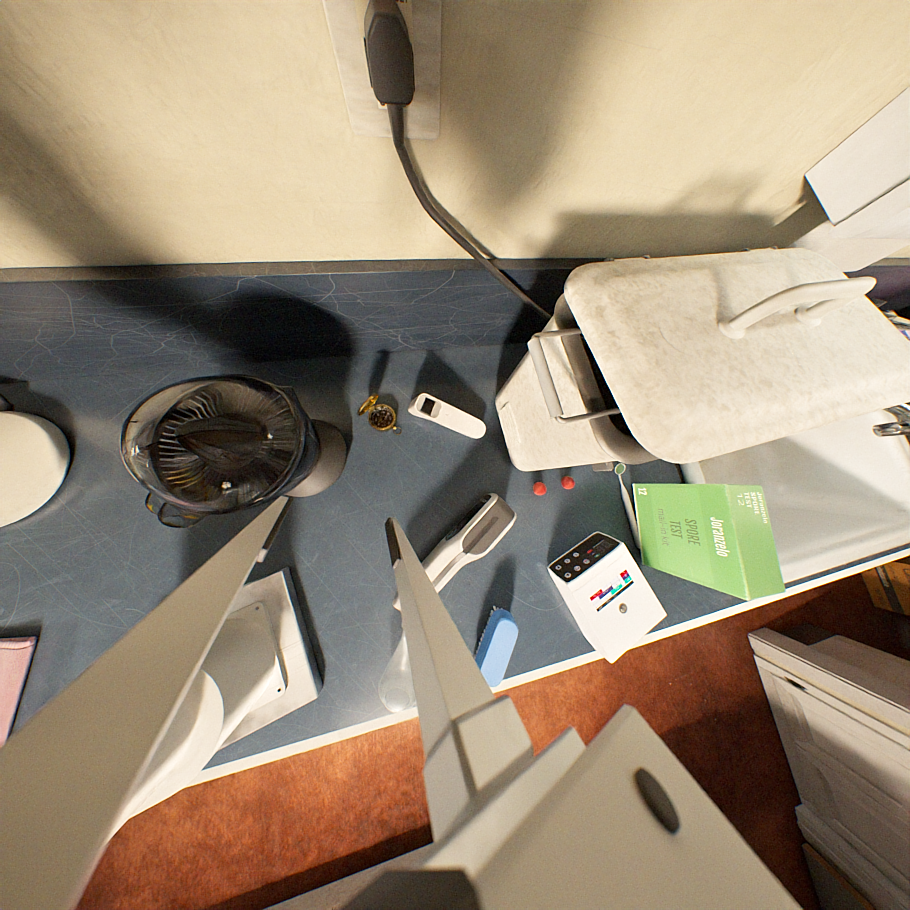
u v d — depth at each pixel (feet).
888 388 0.523
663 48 0.463
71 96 0.410
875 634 4.449
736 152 0.657
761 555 0.878
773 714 3.885
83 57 0.378
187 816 2.766
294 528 1.056
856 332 0.559
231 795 2.854
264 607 0.927
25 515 0.919
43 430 0.954
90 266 0.674
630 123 0.565
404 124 0.501
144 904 2.578
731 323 0.501
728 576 0.867
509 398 1.050
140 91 0.418
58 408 1.027
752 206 0.825
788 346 0.517
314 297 0.853
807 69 0.520
